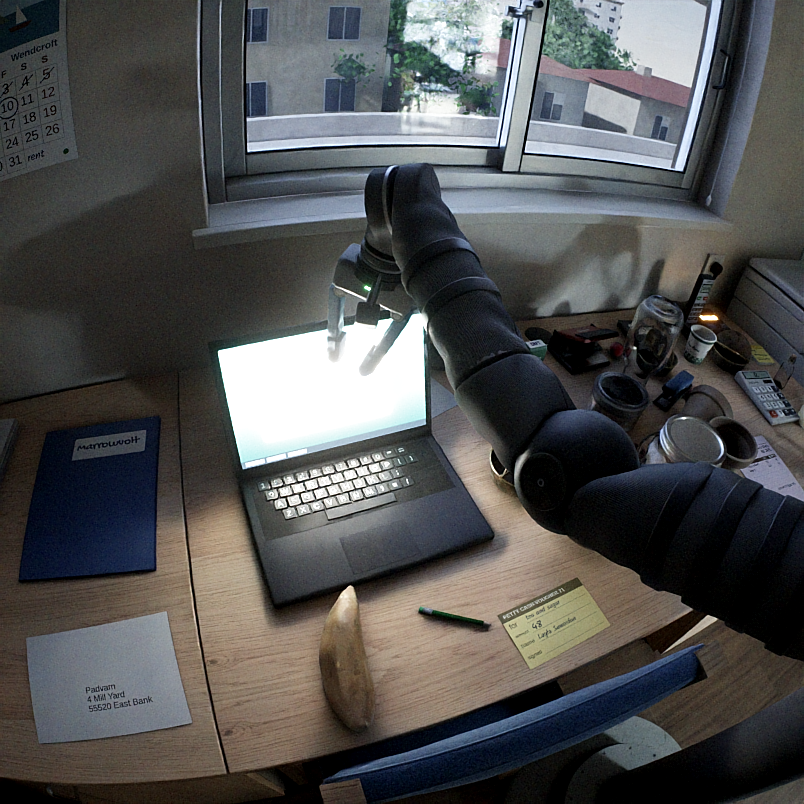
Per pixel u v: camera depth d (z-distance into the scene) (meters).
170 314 0.893
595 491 0.327
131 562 0.643
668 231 1.179
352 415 0.800
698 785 0.581
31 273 0.720
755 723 0.529
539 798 0.976
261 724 0.515
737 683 1.231
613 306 1.299
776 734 0.458
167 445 0.818
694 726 1.139
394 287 0.582
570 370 1.060
